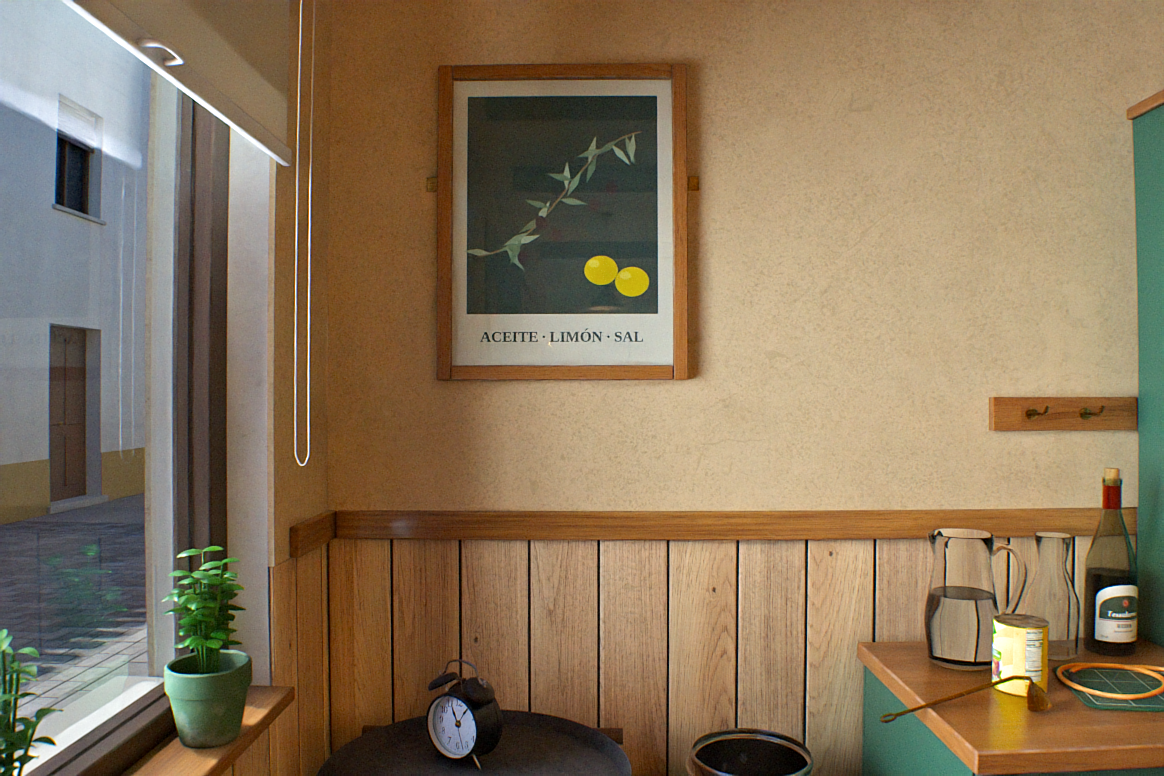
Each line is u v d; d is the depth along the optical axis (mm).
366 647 1435
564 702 1430
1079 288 1423
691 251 1433
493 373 1413
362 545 1437
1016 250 1425
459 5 1441
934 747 1099
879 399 1427
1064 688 1152
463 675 1433
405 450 1437
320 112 1390
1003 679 1081
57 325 9178
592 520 1414
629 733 1428
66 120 9194
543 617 1431
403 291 1439
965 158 1428
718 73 1434
